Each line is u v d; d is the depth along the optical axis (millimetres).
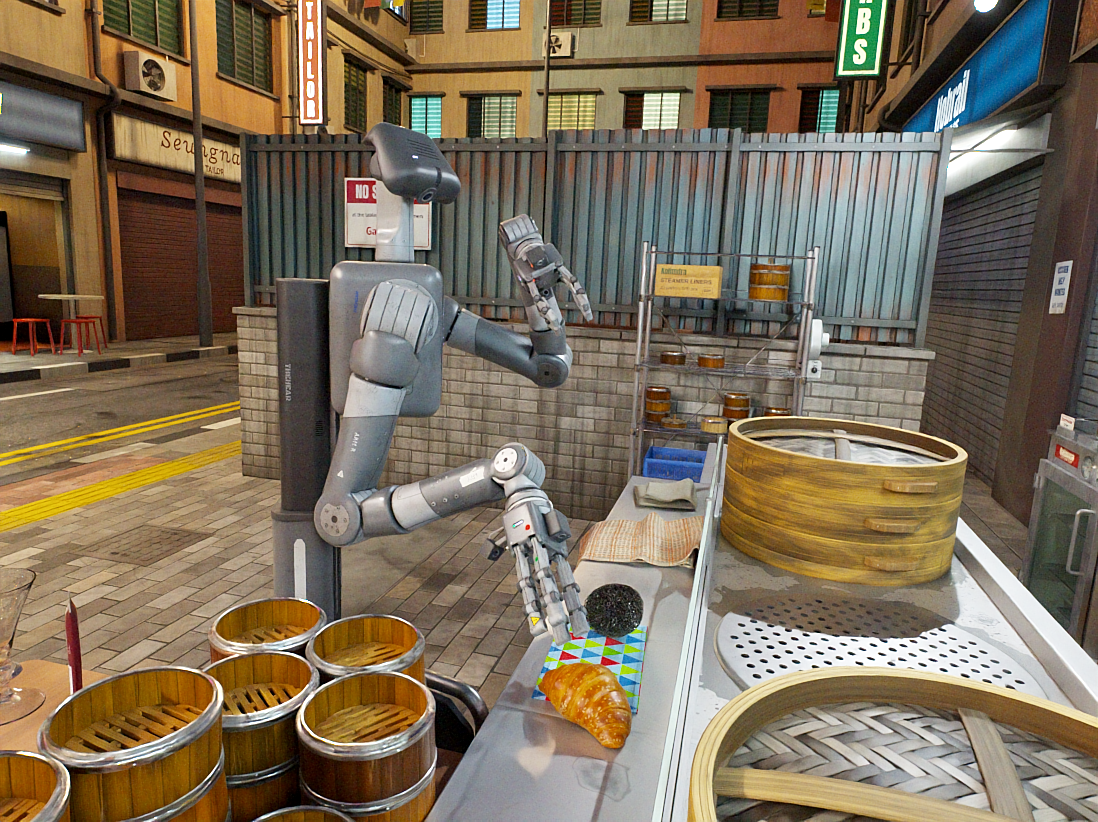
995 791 537
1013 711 667
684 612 1138
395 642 879
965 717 659
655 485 1764
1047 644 1019
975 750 595
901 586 1277
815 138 3590
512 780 740
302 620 911
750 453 1376
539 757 778
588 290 4031
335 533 1135
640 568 1305
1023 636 1099
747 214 3730
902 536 1262
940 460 1396
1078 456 2575
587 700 822
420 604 2984
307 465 1315
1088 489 2430
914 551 1273
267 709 679
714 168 3738
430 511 1092
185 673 640
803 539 1301
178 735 552
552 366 1561
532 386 4074
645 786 740
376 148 1212
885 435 1598
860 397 3627
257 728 670
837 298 3692
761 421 1631
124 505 4020
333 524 1136
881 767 574
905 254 3584
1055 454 2759
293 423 1297
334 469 1136
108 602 2877
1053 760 603
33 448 5106
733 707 628
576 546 3716
